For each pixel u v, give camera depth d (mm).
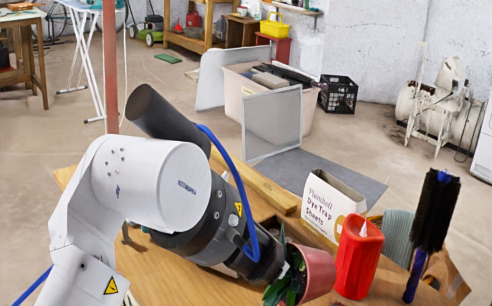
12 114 3480
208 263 429
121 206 345
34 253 2009
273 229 904
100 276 304
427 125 3772
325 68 4452
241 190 377
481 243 2430
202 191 347
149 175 313
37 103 3746
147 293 716
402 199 2832
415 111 3561
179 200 325
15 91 3979
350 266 722
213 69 3727
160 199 308
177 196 323
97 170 355
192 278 762
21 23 3220
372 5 4187
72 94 4018
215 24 5711
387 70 4453
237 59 3853
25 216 2262
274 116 3146
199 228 381
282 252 483
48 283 301
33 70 3814
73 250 307
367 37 4314
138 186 319
